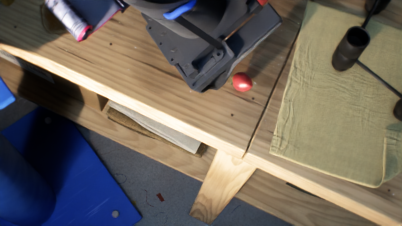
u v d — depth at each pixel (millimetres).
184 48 484
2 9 673
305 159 647
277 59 686
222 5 467
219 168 903
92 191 1455
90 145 1506
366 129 667
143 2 393
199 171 1307
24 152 1471
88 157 1482
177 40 488
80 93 1269
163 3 405
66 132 1498
